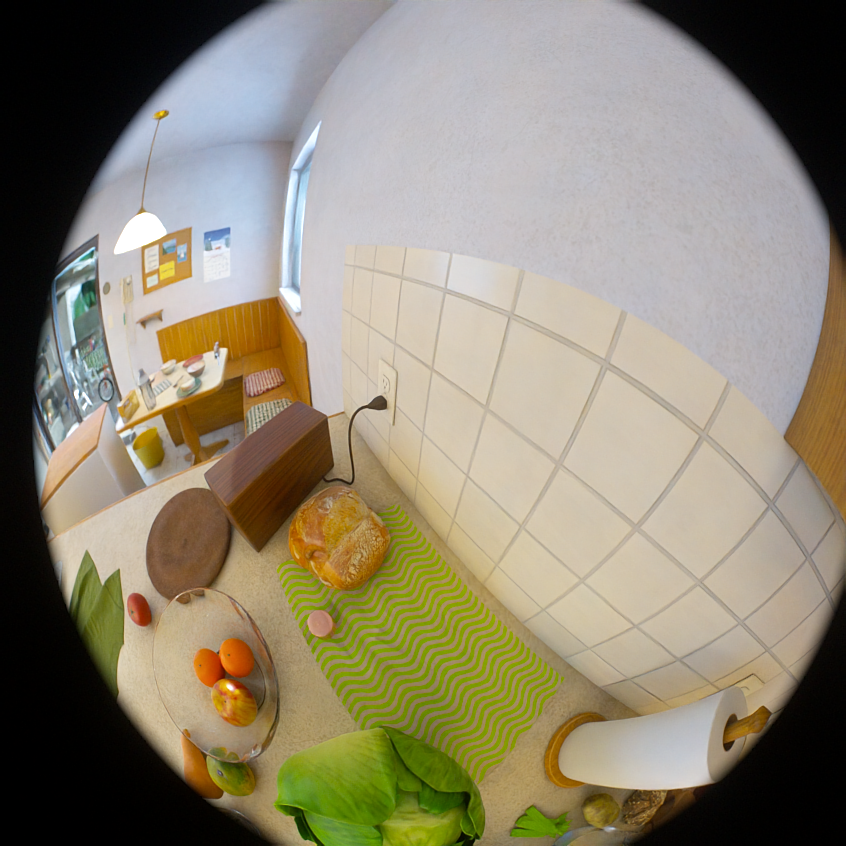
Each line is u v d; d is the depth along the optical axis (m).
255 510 0.316
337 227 0.528
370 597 0.352
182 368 0.957
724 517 0.112
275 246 1.545
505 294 0.240
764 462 0.077
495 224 0.227
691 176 0.067
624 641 0.204
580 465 0.227
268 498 0.347
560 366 0.219
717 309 0.099
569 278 0.192
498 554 0.358
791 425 0.050
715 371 0.110
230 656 0.145
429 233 0.301
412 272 0.339
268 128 0.674
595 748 0.106
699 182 0.064
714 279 0.092
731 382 0.103
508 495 0.313
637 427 0.175
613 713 0.187
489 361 0.282
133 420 0.495
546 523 0.276
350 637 0.287
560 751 0.145
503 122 0.161
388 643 0.296
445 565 0.435
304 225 0.806
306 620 0.282
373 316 0.457
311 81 0.381
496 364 0.275
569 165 0.144
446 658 0.294
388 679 0.248
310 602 0.309
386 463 0.583
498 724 0.205
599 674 0.240
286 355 1.769
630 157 0.100
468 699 0.240
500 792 0.099
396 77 0.211
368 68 0.240
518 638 0.333
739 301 0.079
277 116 0.581
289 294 1.376
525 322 0.234
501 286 0.241
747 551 0.086
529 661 0.298
